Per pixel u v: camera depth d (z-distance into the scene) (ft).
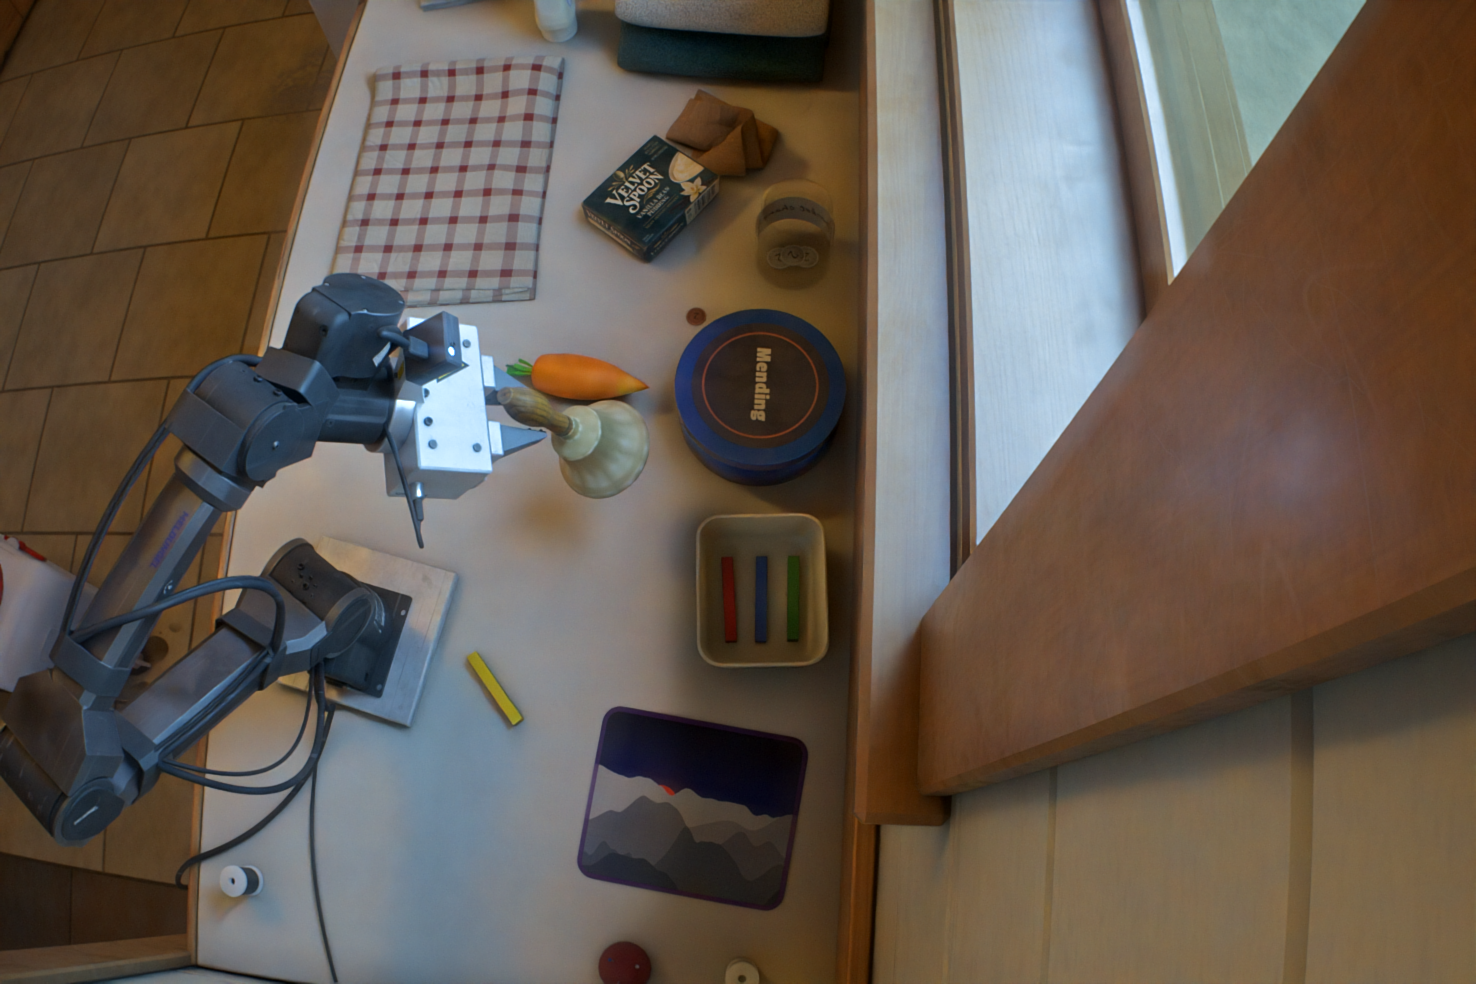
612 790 3.160
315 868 3.105
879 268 2.023
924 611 1.910
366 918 3.092
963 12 2.049
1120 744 0.964
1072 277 1.934
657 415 3.358
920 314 2.007
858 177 3.515
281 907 3.093
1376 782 0.546
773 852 3.133
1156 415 0.770
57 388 6.527
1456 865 0.454
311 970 3.062
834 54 3.614
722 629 3.232
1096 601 0.915
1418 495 0.416
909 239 2.035
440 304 3.420
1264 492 0.584
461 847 3.132
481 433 2.423
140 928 5.917
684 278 3.440
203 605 6.263
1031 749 1.117
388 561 3.233
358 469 3.326
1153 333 0.772
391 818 3.144
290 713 3.194
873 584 1.918
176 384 6.519
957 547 1.945
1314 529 0.521
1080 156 1.984
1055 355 1.905
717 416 3.144
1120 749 1.018
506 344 3.399
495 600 3.257
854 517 3.280
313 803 3.137
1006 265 1.936
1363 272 0.453
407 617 3.204
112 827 6.020
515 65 3.509
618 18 3.643
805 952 3.089
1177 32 1.887
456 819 3.146
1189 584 0.702
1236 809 0.742
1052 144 1.988
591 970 3.076
